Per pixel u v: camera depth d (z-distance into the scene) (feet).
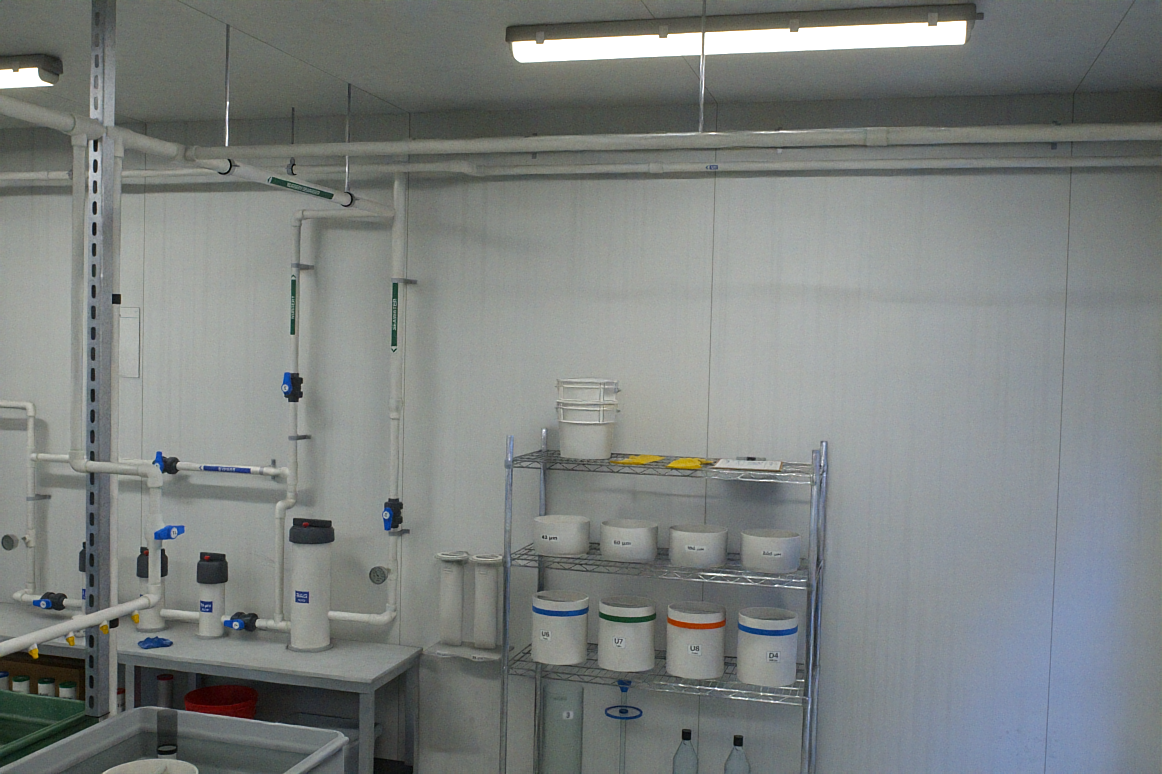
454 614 14.186
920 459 13.079
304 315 15.133
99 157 8.967
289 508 14.832
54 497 16.303
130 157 15.785
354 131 14.857
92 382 9.048
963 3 9.438
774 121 13.404
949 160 12.594
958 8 9.429
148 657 14.152
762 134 8.637
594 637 14.193
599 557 14.144
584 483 14.166
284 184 11.632
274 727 9.108
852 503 13.300
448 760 14.776
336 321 15.010
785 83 12.481
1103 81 11.944
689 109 13.669
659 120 13.771
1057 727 12.765
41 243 16.229
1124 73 11.578
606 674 14.167
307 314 15.121
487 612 14.050
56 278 16.178
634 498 14.001
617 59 11.631
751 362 13.565
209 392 15.559
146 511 15.891
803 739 12.159
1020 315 12.739
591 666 14.216
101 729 8.935
